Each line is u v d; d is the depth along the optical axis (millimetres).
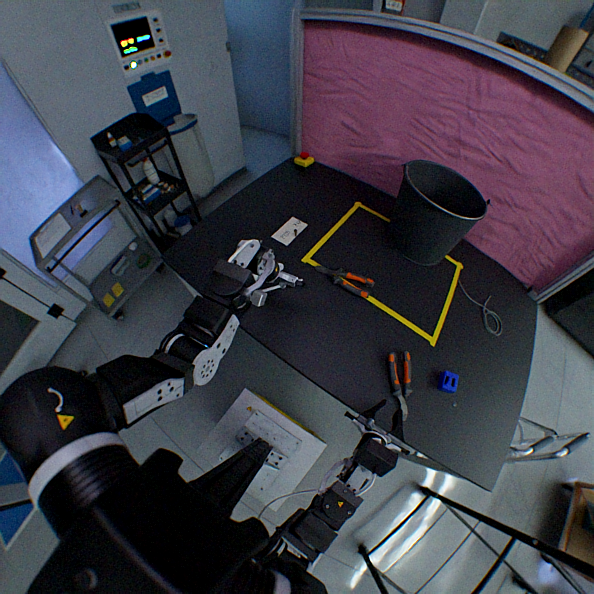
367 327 666
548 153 389
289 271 749
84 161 900
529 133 395
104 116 835
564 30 287
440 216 554
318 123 864
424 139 655
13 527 608
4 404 98
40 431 104
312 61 629
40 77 453
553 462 909
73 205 903
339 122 810
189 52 934
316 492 1003
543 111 325
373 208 894
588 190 356
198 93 1217
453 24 752
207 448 717
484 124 474
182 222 1408
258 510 948
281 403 1232
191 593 61
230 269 377
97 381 186
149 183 1253
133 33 618
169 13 660
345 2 992
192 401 1217
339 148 921
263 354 1357
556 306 1360
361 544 842
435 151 666
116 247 1446
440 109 534
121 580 55
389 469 323
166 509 116
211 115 1439
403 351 633
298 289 720
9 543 545
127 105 902
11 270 780
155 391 240
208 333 345
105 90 739
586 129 270
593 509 578
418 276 749
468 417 534
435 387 582
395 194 925
